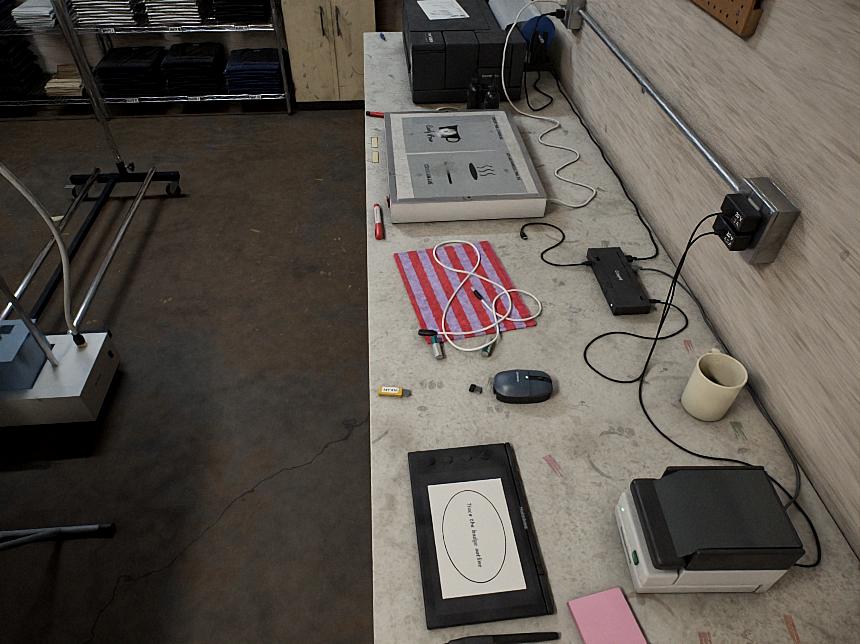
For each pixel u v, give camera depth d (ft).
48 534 5.580
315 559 5.679
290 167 11.135
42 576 5.543
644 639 2.434
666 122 4.346
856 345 2.687
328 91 12.601
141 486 6.235
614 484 2.993
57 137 11.950
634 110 4.876
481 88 5.910
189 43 12.668
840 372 2.791
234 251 9.223
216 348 7.703
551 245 4.470
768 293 3.287
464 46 5.885
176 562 5.648
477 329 3.784
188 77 12.091
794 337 3.095
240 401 7.070
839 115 2.715
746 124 3.404
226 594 5.435
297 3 11.356
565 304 3.984
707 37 3.754
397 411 3.319
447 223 4.673
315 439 6.682
